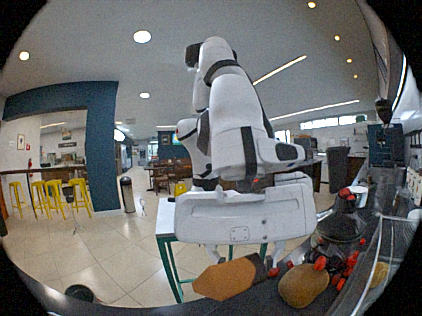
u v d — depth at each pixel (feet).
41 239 2.127
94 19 1.896
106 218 6.540
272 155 0.503
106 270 2.694
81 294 1.029
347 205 0.462
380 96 2.928
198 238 0.535
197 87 1.718
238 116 0.573
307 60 5.121
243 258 0.438
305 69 6.080
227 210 0.551
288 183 0.544
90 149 6.379
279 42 4.356
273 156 0.502
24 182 3.939
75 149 15.720
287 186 0.505
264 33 3.975
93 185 6.455
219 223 0.535
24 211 2.815
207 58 1.006
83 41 2.670
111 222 6.188
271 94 11.067
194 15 3.206
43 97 3.697
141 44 4.406
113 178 7.284
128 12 2.344
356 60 2.380
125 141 30.111
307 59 5.031
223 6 2.749
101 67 5.093
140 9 2.399
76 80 5.141
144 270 3.230
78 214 6.103
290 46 4.426
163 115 17.421
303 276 0.370
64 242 3.033
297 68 6.223
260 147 0.509
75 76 4.722
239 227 0.508
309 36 3.263
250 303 0.430
